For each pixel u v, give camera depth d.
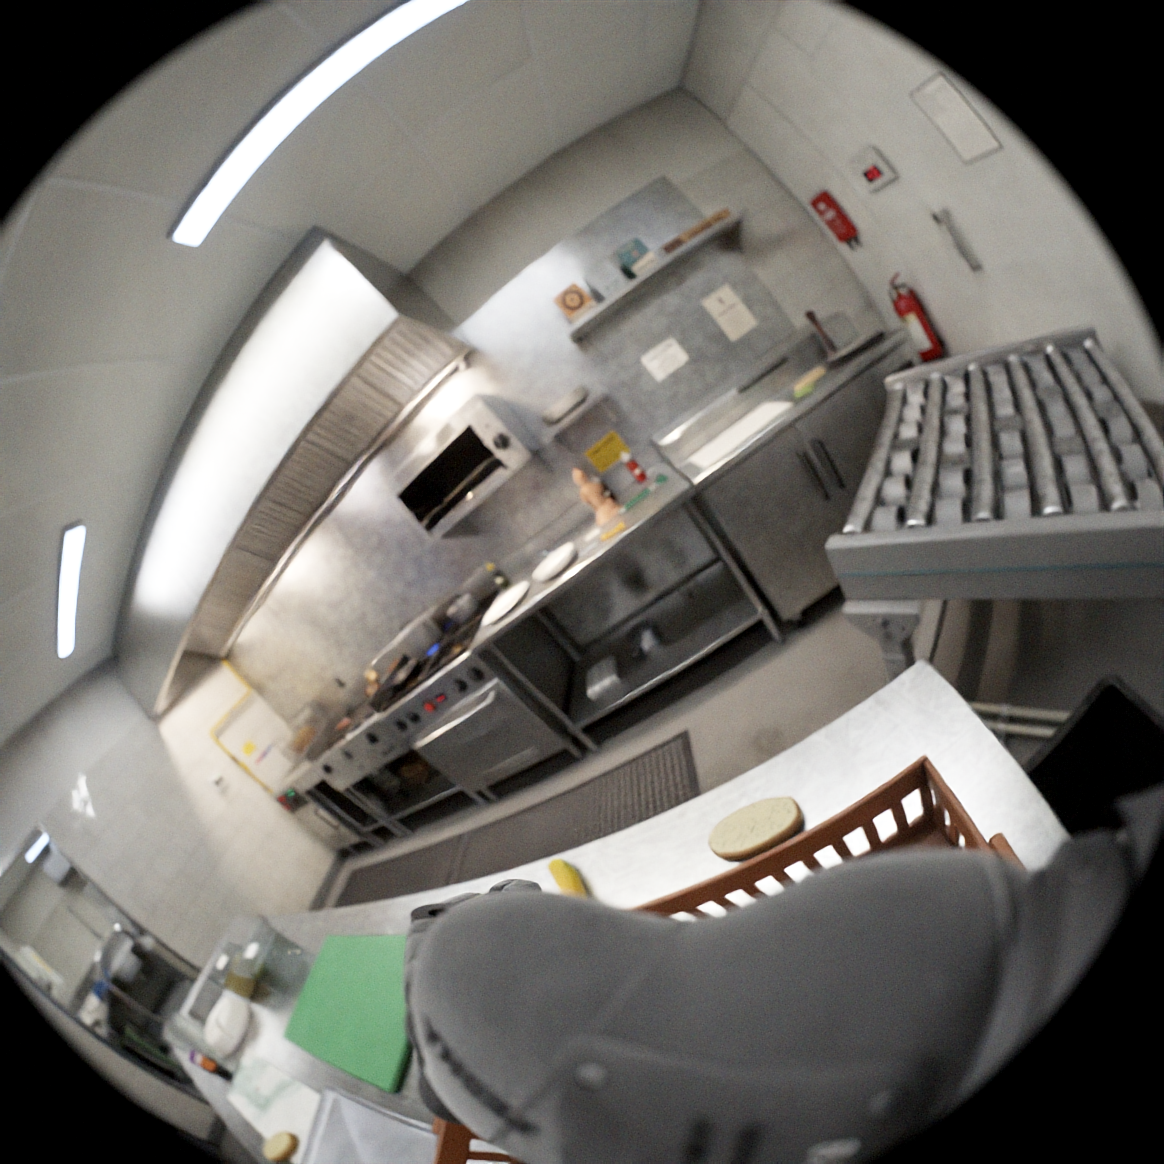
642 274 1.658
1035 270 0.524
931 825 0.248
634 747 2.061
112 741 2.033
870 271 1.520
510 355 2.153
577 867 0.534
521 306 2.033
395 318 1.220
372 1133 0.222
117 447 1.195
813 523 1.572
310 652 3.141
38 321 0.441
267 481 1.510
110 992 1.740
